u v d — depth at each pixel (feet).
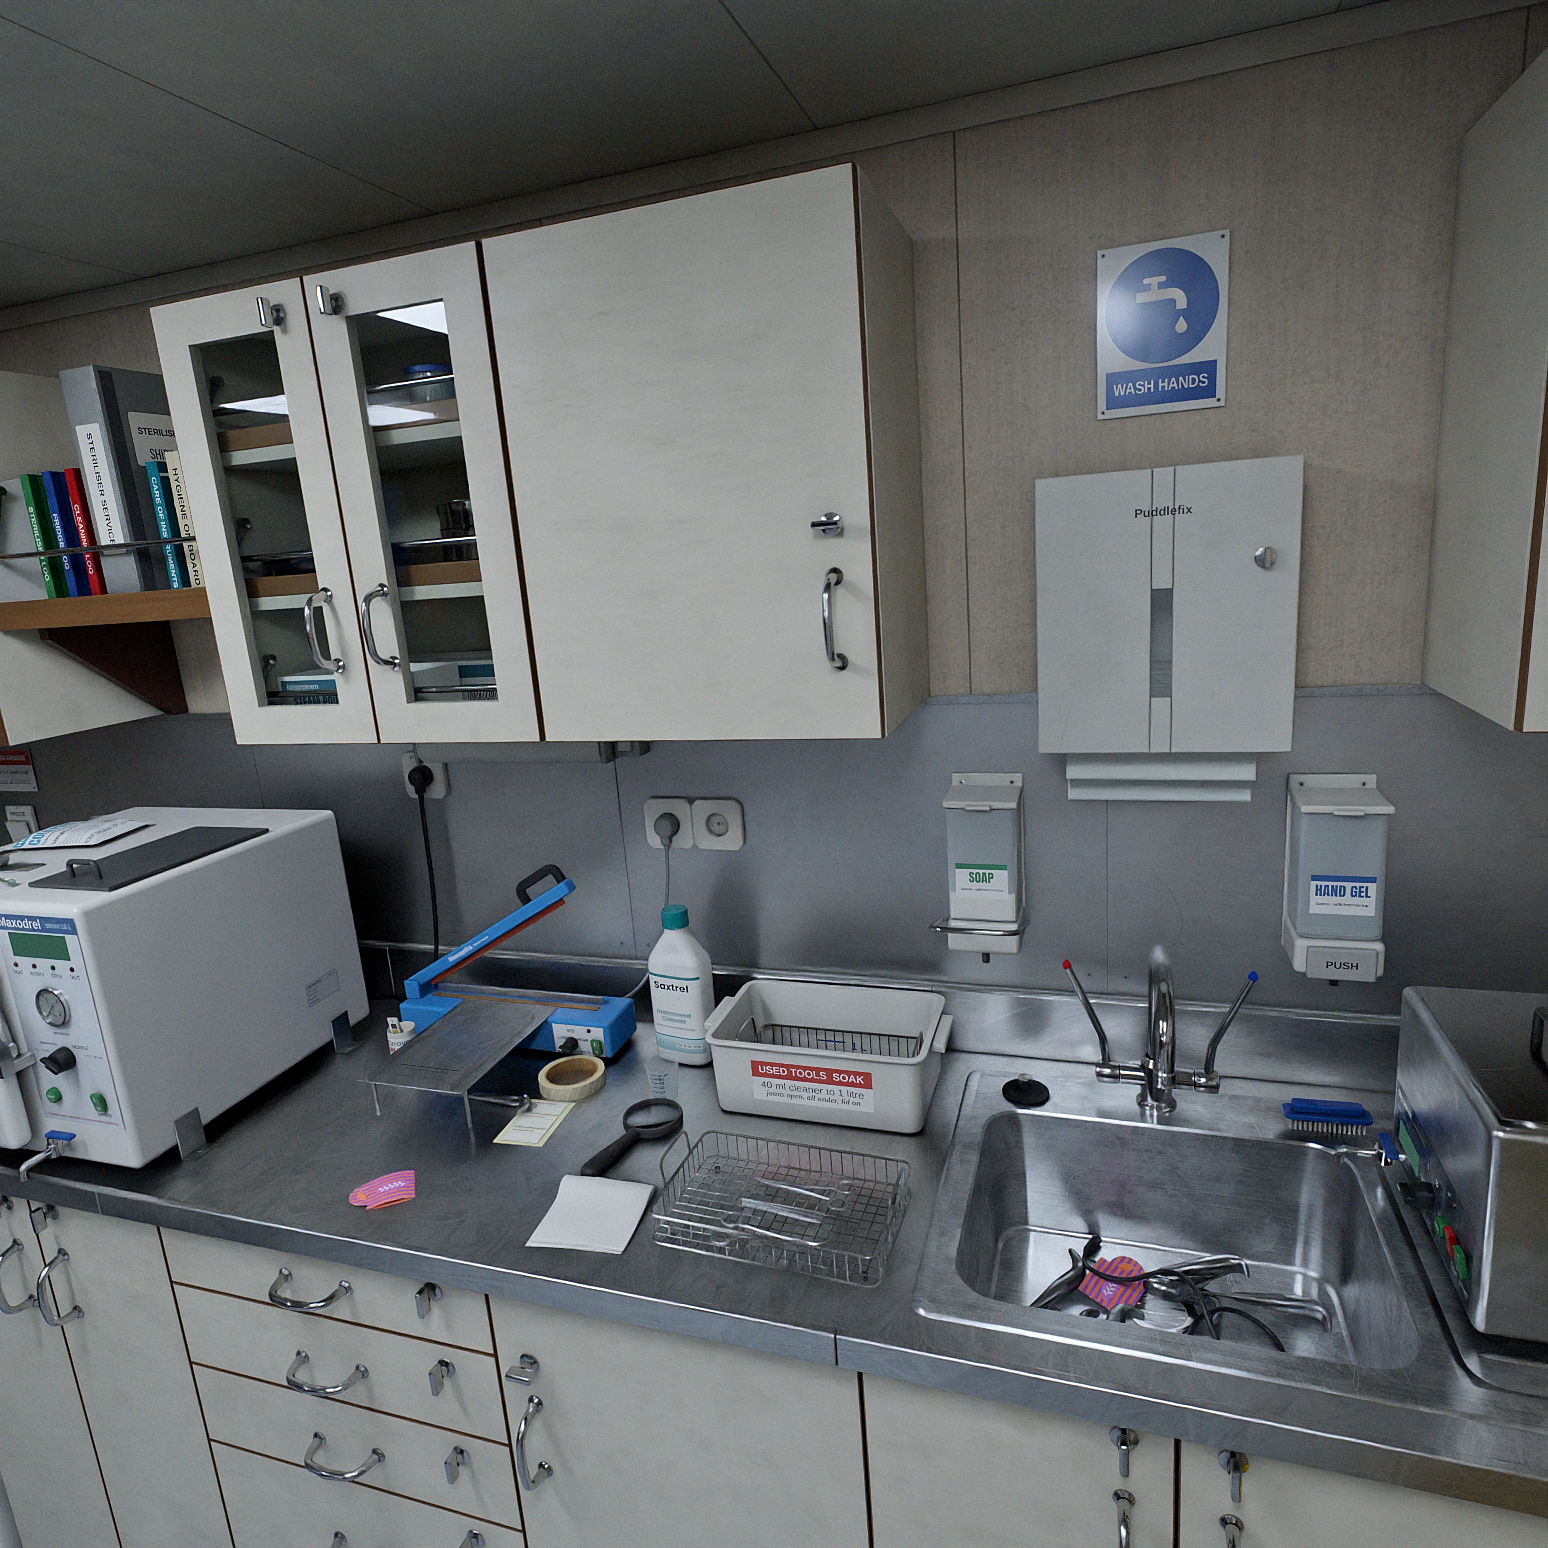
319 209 4.724
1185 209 3.901
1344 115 3.674
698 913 5.360
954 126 4.076
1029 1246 4.383
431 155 4.208
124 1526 5.054
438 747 5.370
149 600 4.902
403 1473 4.237
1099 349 4.101
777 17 3.323
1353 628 4.050
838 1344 3.219
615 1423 3.759
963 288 4.224
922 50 3.631
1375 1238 3.559
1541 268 2.901
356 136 3.972
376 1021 5.823
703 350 3.589
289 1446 4.453
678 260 3.543
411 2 3.070
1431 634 3.879
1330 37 3.620
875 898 5.003
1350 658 4.079
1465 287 3.520
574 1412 3.817
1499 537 3.204
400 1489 4.269
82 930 4.144
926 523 4.501
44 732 5.547
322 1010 5.387
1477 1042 3.313
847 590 3.624
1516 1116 2.912
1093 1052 4.749
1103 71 3.867
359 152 4.123
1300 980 4.429
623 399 3.731
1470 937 4.168
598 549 3.908
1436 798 4.088
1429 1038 3.444
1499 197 3.217
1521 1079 3.090
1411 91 3.597
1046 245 4.086
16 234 4.754
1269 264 3.854
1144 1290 4.038
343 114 3.775
